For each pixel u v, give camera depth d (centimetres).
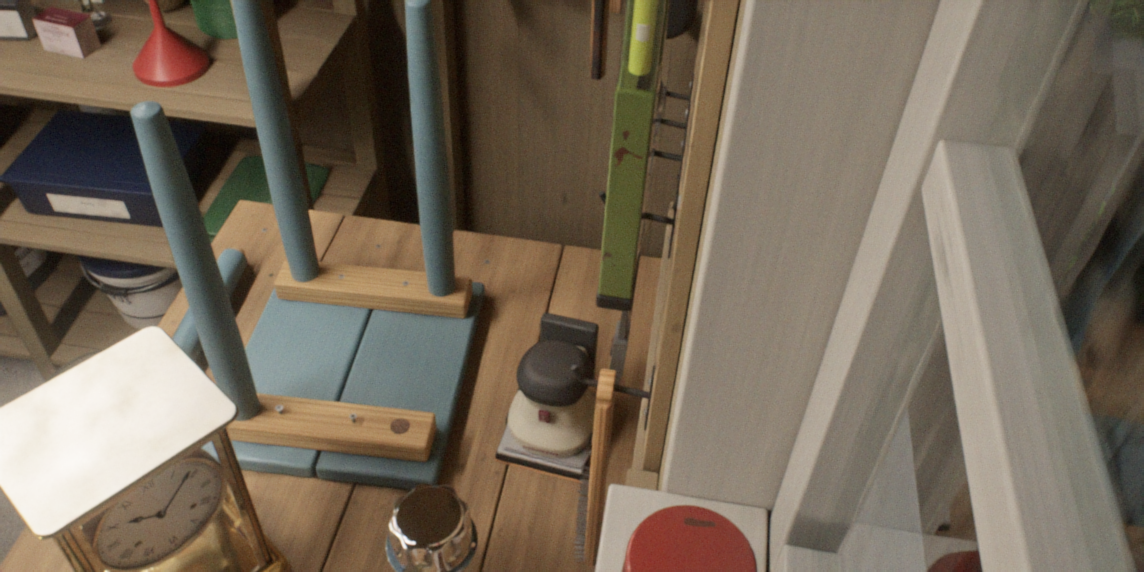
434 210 106.0
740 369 45.3
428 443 100.9
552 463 103.1
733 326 43.4
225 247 127.6
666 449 57.7
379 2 188.3
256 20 92.8
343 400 107.3
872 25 32.5
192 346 111.3
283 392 107.7
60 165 182.5
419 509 84.3
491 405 110.4
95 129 191.1
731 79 39.2
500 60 193.1
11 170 181.1
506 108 200.9
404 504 84.6
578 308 122.1
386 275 118.0
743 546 41.1
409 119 206.8
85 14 161.5
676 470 51.6
